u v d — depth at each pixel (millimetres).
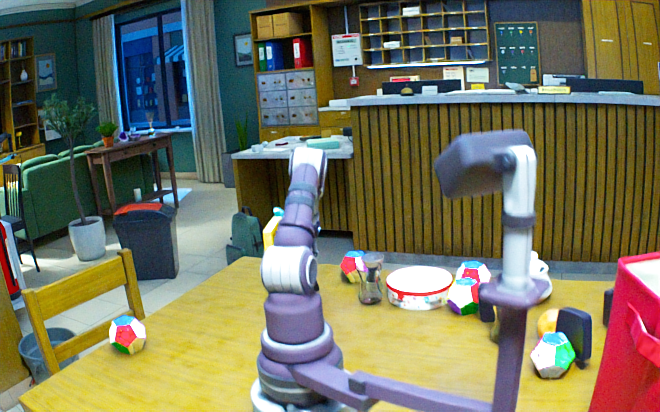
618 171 2645
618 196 2676
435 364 898
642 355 461
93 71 7221
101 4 6871
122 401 813
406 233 3271
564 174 2798
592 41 4137
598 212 2748
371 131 3199
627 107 2538
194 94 6298
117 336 963
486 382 820
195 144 6479
